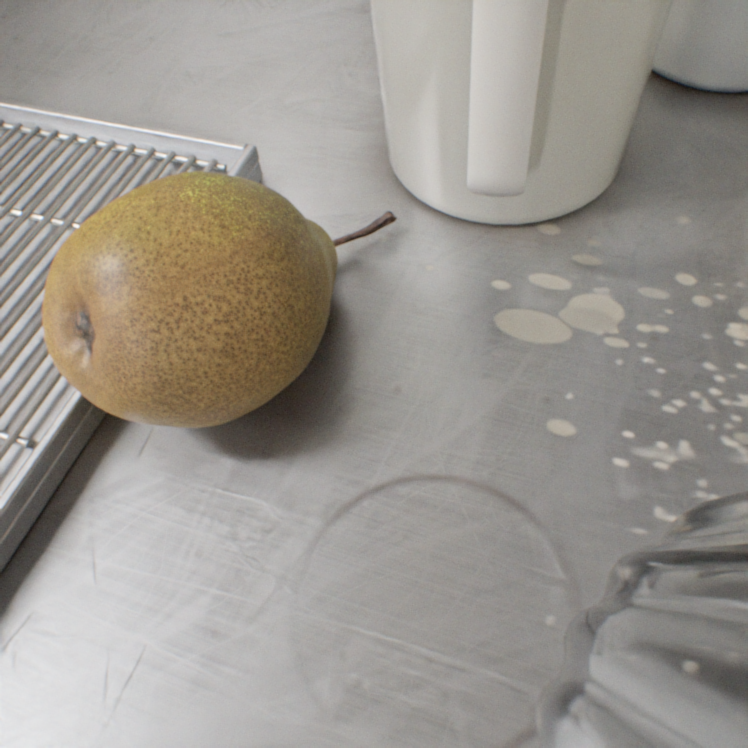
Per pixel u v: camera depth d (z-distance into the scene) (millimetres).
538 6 171
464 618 197
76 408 227
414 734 181
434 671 189
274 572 208
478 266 272
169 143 309
